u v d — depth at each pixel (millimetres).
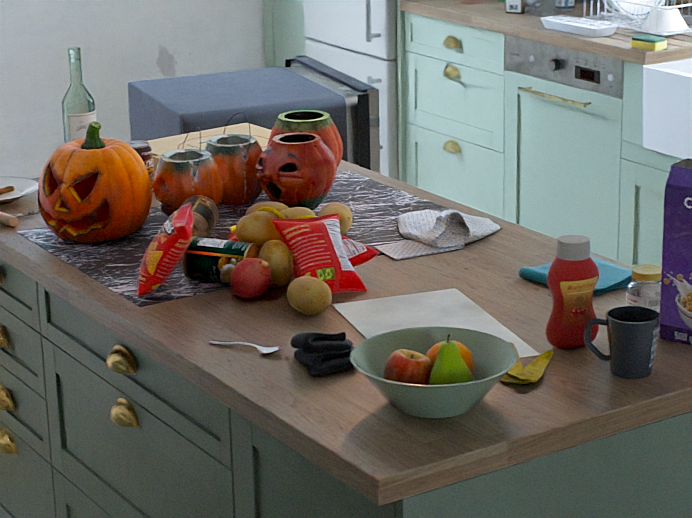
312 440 2444
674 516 2645
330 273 3017
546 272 3095
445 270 3166
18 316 3524
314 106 4928
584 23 5466
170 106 4895
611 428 2521
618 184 5388
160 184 3481
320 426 2482
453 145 6095
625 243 5412
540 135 5694
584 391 2587
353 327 2881
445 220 3375
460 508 2398
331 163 3485
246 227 3103
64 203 3490
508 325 2873
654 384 2607
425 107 6242
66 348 3323
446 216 3379
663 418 2577
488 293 3034
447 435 2440
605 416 2508
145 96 5091
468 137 6033
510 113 5799
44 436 3523
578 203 5589
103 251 3325
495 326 2868
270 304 3005
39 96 6694
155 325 2914
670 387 2594
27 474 3684
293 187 3454
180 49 6976
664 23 5356
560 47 5507
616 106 5327
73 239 3370
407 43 6250
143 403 3048
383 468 2338
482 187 6031
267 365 2721
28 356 3540
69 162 3329
